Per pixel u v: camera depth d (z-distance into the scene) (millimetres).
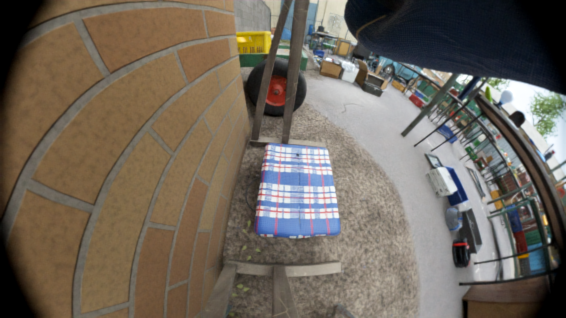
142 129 103
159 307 75
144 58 72
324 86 1313
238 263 332
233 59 326
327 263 358
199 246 237
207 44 182
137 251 82
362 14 54
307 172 407
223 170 395
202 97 228
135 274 66
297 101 711
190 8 92
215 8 144
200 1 99
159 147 138
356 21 63
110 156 63
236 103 439
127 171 86
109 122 56
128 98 72
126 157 84
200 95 219
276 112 792
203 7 114
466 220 362
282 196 368
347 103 1115
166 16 65
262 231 292
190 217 218
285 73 559
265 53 550
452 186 496
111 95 50
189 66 160
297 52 274
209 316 80
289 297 151
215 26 178
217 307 103
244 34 470
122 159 79
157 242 122
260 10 2656
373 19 53
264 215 320
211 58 216
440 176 556
